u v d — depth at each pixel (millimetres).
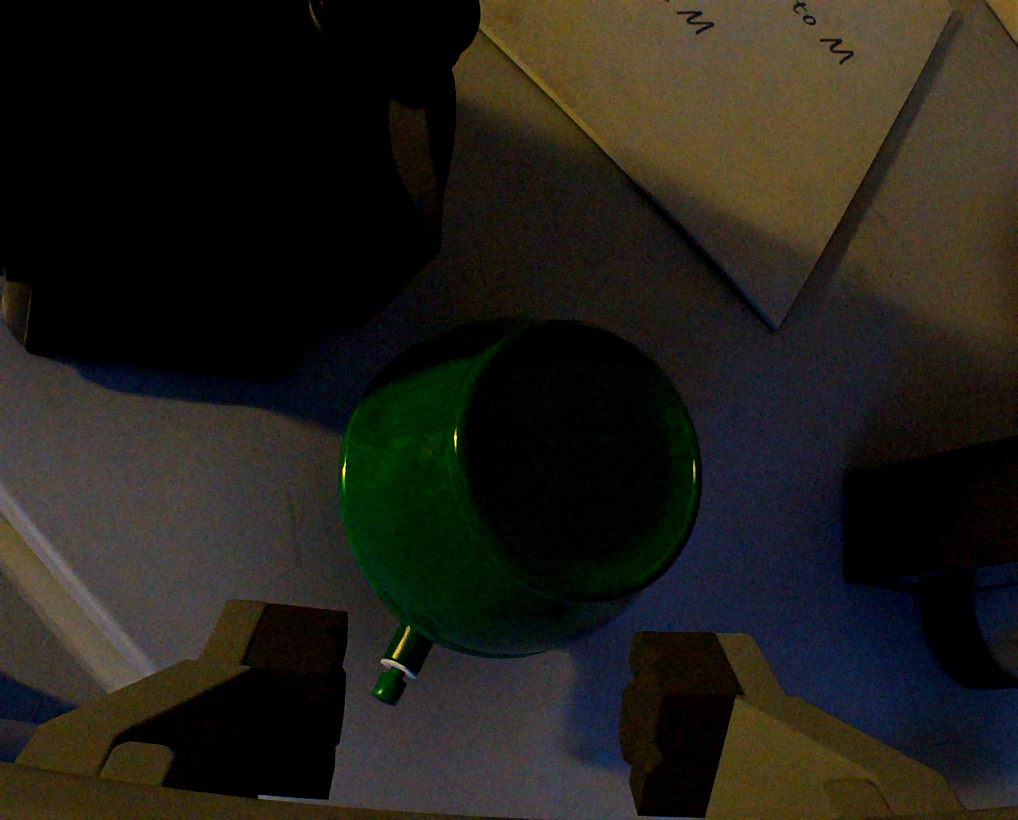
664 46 243
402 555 137
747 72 257
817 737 89
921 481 214
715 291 231
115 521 152
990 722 244
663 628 199
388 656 153
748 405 227
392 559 140
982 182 312
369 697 165
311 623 104
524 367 139
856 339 253
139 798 60
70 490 150
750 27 264
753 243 239
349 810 63
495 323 148
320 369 177
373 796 161
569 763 180
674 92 240
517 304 202
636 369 149
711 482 215
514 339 138
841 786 80
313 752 98
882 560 218
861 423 245
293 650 98
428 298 192
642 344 215
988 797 237
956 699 239
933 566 205
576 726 183
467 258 199
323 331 179
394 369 151
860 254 264
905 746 225
